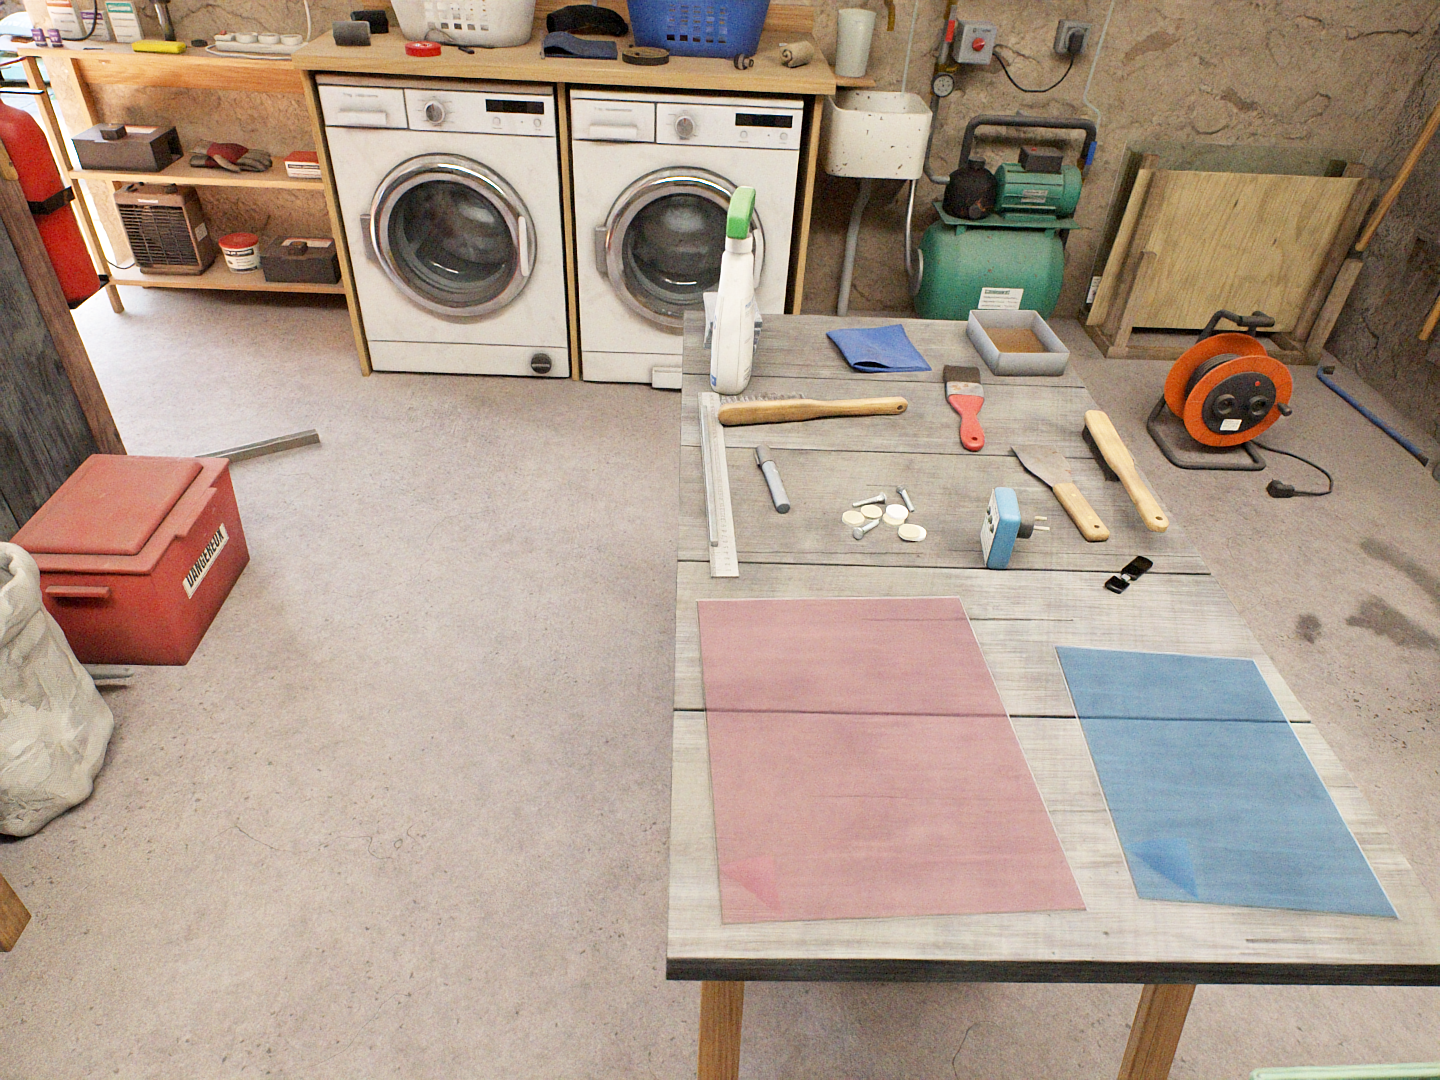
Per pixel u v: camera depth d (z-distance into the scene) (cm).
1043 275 294.9
